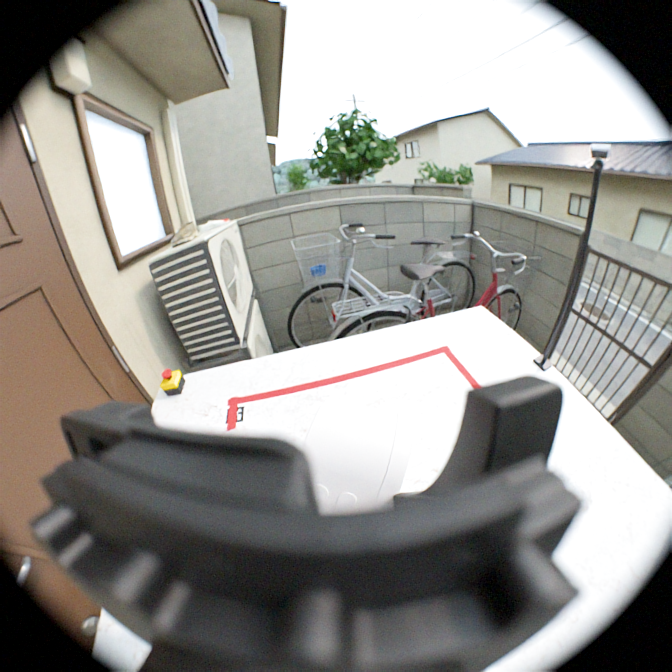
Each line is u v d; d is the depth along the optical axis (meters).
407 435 0.106
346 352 0.741
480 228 1.797
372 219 1.718
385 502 0.088
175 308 0.838
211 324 0.926
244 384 0.673
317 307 2.070
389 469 0.094
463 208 1.774
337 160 2.590
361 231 1.236
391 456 0.098
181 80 0.615
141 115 0.543
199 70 0.593
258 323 1.594
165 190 0.961
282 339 2.171
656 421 0.400
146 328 0.786
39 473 0.167
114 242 0.552
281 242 1.675
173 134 0.853
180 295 0.815
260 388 0.653
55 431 0.245
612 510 0.151
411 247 1.928
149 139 0.675
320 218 1.634
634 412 0.547
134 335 0.691
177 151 0.962
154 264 0.708
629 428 0.567
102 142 0.388
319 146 2.896
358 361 0.700
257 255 1.685
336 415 0.117
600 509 0.168
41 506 0.140
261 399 0.617
